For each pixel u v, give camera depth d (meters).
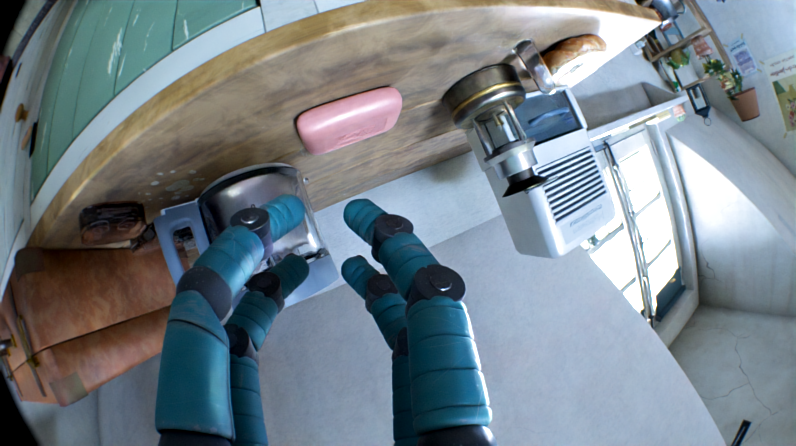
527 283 0.614
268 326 0.097
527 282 0.616
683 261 1.038
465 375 0.056
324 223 0.687
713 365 0.592
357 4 0.128
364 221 0.109
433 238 0.736
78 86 0.092
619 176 0.924
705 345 0.725
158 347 0.205
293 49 0.122
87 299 0.118
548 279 0.611
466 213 0.758
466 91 0.255
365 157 0.399
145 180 0.141
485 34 0.181
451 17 0.148
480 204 0.768
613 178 0.943
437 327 0.067
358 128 0.213
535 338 0.519
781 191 0.555
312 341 0.577
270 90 0.146
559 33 0.207
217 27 0.130
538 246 0.390
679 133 0.971
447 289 0.081
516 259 0.666
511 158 0.269
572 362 0.463
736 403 0.334
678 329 0.938
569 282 0.594
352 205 0.115
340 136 0.211
